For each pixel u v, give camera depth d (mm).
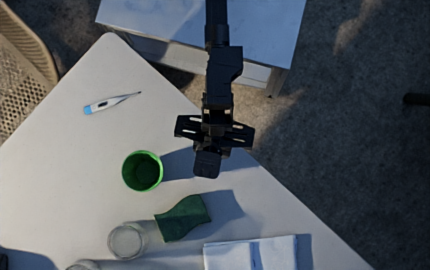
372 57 2468
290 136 2464
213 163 1469
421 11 2470
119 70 1763
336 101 2463
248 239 1714
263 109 2476
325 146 2454
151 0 1953
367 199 2432
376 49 2469
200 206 1700
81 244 1736
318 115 2463
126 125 1751
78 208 1743
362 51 2471
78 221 1740
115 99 1748
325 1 2492
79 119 1759
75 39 2533
